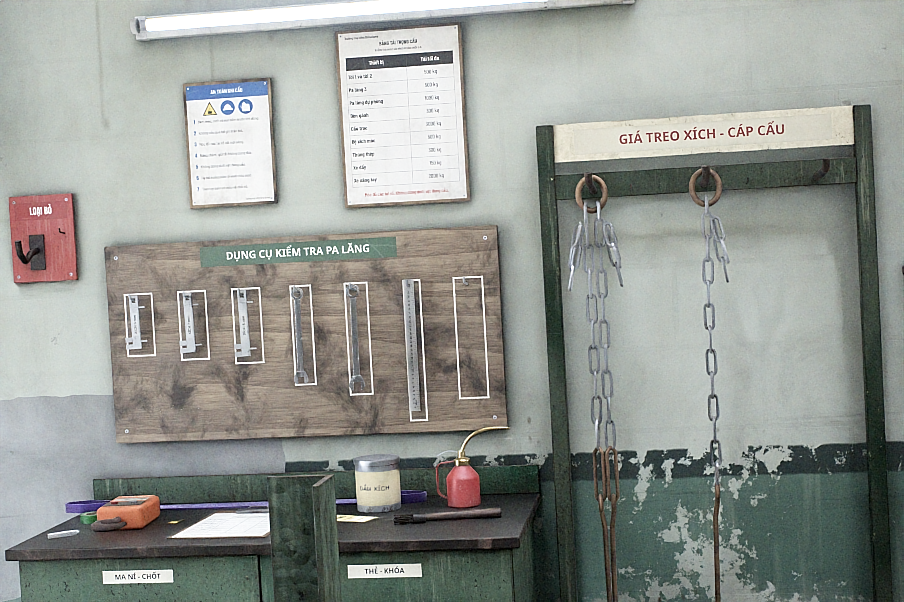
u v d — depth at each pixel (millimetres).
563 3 3522
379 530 3226
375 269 3619
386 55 3605
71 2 3725
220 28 3640
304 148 3658
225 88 3664
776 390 3526
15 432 3795
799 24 3482
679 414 3560
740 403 3539
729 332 3535
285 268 3650
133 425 3721
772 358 3524
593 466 3427
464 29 3591
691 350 3549
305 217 3666
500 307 3580
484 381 3593
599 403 3413
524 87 3577
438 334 3604
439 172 3599
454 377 3603
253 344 3669
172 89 3698
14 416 3793
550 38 3563
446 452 3642
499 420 3592
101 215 3738
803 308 3509
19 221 3749
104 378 3756
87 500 3714
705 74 3517
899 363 3484
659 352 3560
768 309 3520
